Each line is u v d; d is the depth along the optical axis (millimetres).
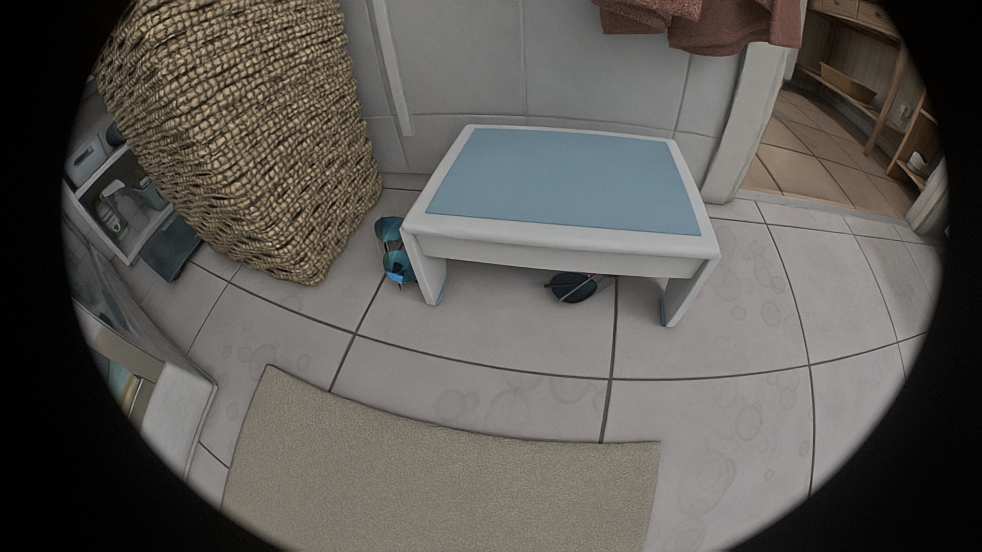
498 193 306
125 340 129
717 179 449
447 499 183
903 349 165
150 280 381
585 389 284
